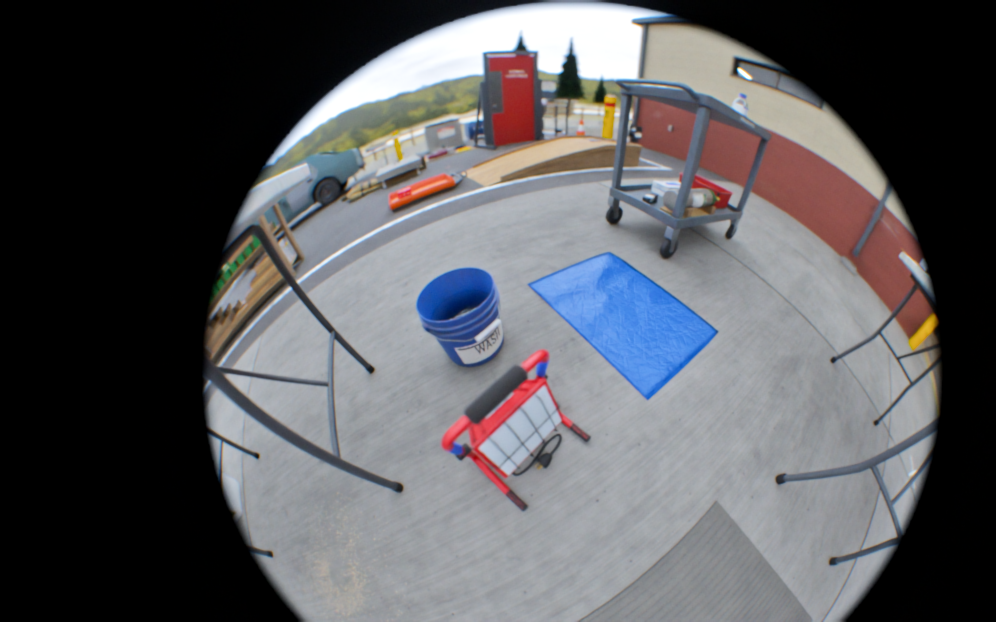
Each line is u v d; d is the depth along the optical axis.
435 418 0.686
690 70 1.806
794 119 1.280
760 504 0.558
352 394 0.707
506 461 0.484
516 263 1.104
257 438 0.524
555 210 1.465
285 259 1.075
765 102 1.421
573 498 0.588
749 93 1.487
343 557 0.407
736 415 0.719
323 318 0.492
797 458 0.626
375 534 0.476
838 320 1.085
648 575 0.473
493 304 0.651
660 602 0.428
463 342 0.666
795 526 0.500
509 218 1.393
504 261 1.114
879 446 0.598
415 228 1.394
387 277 1.077
